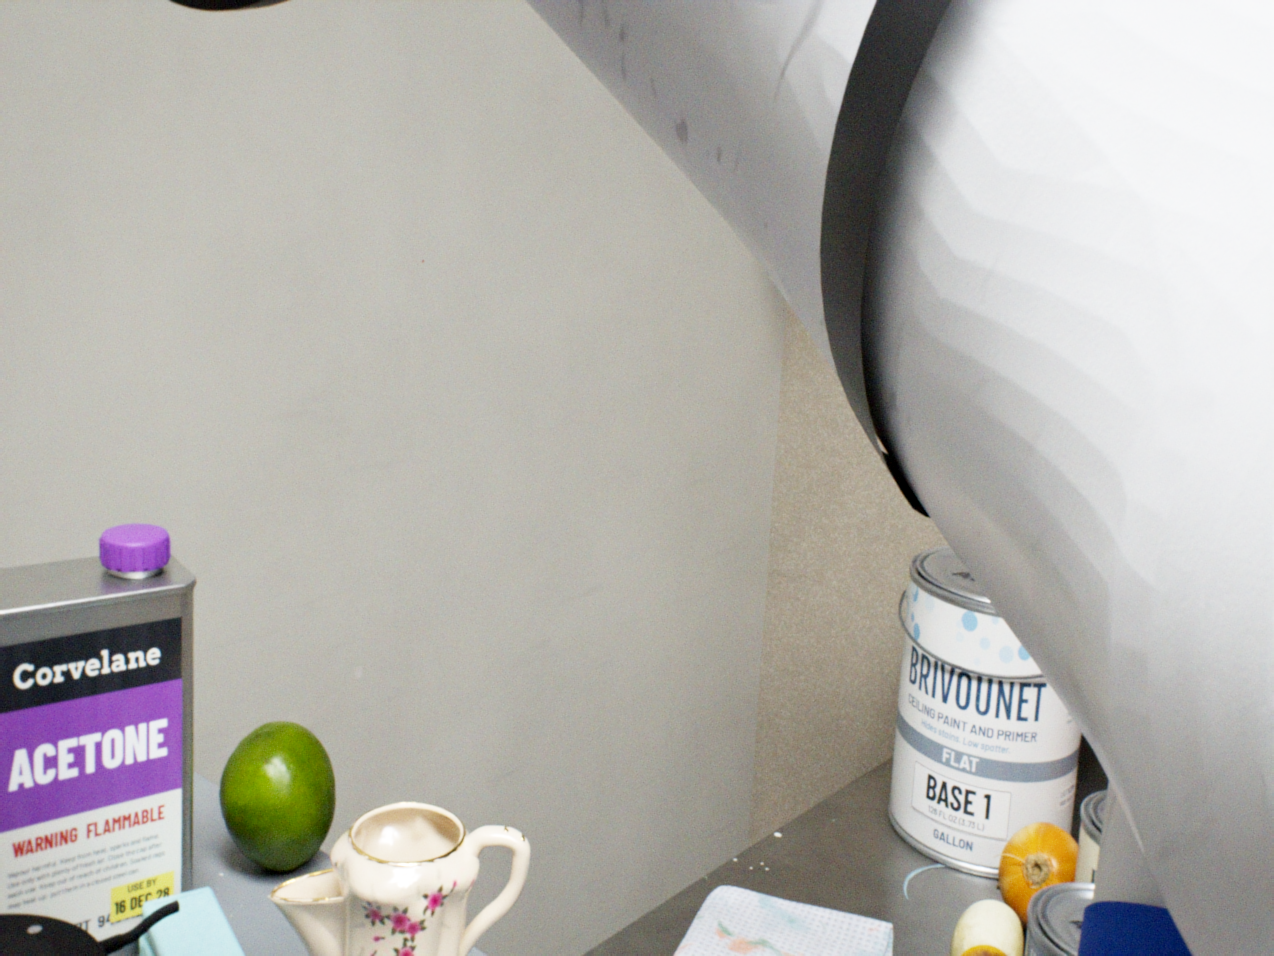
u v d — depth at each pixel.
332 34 1.061
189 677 0.813
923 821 1.299
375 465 1.157
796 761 1.656
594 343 1.346
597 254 1.329
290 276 1.064
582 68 1.274
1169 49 0.167
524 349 1.272
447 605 1.247
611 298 1.355
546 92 1.243
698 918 1.146
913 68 0.190
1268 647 0.138
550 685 1.375
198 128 0.988
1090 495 0.162
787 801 1.671
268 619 1.099
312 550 1.121
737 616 1.618
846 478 1.569
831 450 1.578
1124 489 0.154
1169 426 0.149
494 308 1.234
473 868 0.752
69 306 0.938
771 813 1.688
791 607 1.636
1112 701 0.157
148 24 0.950
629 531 1.435
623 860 1.517
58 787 0.779
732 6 0.220
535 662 1.352
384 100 1.107
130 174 0.956
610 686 1.451
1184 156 0.160
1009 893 1.184
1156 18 0.170
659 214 1.392
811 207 0.219
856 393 0.222
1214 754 0.144
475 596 1.273
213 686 1.070
